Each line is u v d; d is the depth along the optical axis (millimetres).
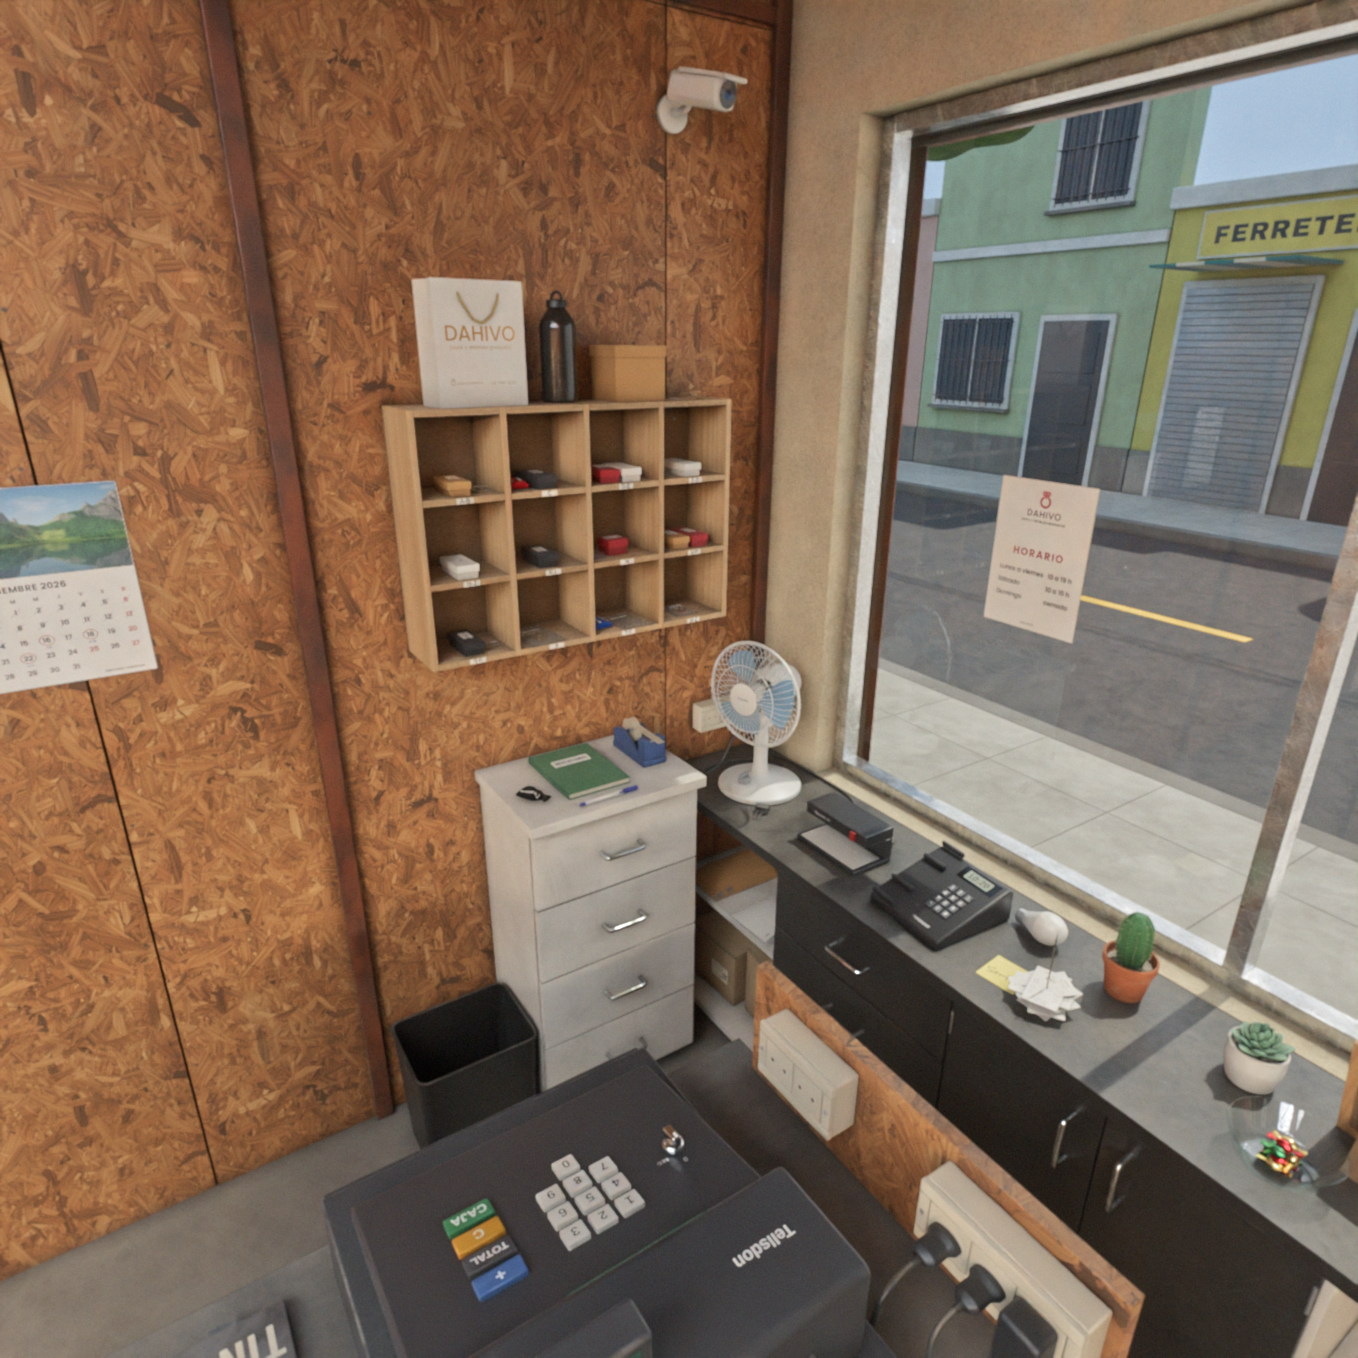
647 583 2012
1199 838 3441
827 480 2062
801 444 2113
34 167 1308
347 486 1691
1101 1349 716
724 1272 670
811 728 2293
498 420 1662
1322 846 3391
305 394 1602
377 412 1680
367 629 1799
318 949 1962
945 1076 1634
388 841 1974
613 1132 865
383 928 2037
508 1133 877
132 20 1317
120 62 1325
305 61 1449
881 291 1900
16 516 1424
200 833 1742
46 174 1318
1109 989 1529
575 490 1783
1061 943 1665
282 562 1670
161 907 1745
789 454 2156
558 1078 2084
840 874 1876
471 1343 661
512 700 2037
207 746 1698
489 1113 2016
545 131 1689
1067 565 1677
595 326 1866
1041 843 3400
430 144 1588
